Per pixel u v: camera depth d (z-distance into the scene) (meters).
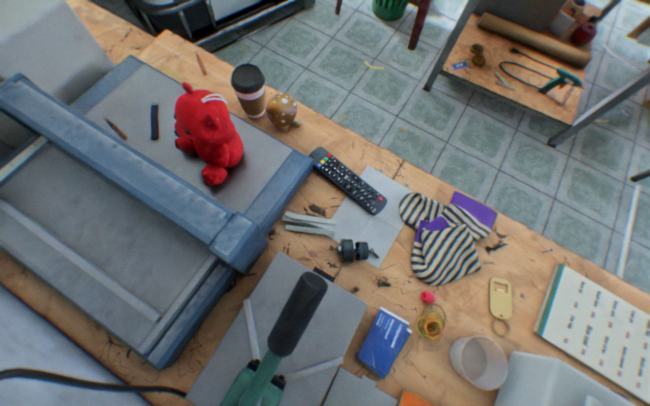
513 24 1.616
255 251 0.494
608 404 0.393
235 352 0.438
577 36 1.638
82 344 0.485
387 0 1.976
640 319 0.540
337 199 0.602
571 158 1.605
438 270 0.536
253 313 0.459
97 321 0.452
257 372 0.269
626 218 1.492
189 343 0.494
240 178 0.550
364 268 0.555
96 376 0.446
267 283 0.476
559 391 0.396
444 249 0.548
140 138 0.569
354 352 0.503
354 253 0.564
